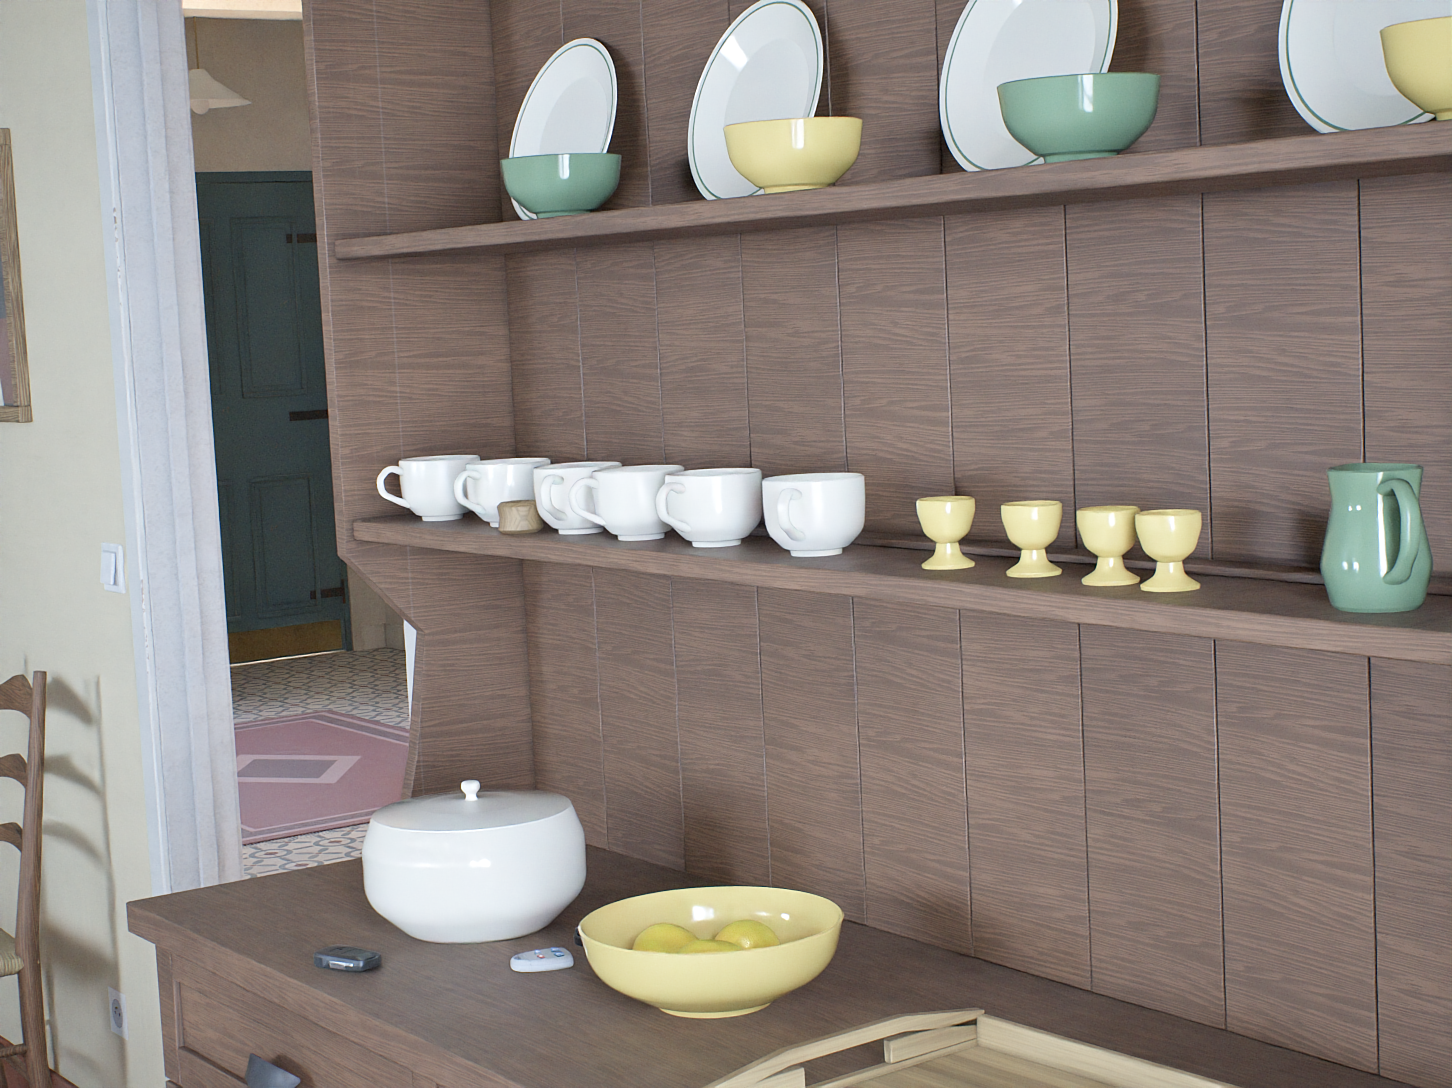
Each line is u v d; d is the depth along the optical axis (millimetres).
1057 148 1823
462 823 2432
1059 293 2118
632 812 2781
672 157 2584
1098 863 2149
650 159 2619
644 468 2457
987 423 2213
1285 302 1909
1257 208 1923
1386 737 1869
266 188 10641
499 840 2415
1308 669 1927
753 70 2428
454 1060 2088
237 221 10565
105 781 4226
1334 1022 1941
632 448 2705
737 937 2197
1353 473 1636
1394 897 1878
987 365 2205
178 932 2584
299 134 10705
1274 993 1991
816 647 2460
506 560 2920
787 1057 1891
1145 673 2077
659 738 2718
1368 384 1850
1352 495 1641
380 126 2793
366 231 2791
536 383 2862
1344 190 1850
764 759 2557
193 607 3996
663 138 2595
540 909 2440
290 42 10657
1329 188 1862
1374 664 1872
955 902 2318
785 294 2444
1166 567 1817
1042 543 1941
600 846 2846
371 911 2605
